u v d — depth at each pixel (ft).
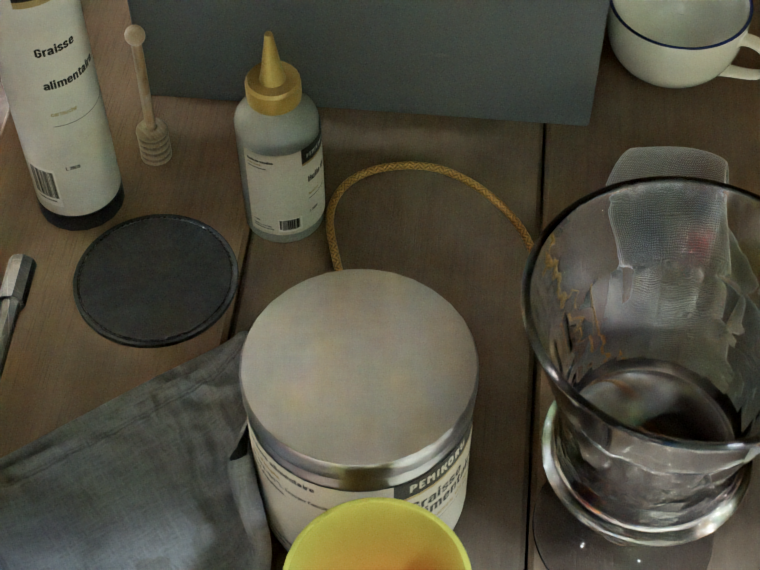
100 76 3.060
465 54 2.836
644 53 2.890
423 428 2.037
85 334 2.641
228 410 2.512
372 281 2.201
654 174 2.615
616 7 3.047
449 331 2.142
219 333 2.642
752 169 2.892
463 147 2.932
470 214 2.821
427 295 2.184
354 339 2.134
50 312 2.672
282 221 2.711
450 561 1.971
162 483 2.430
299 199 2.672
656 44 2.855
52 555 2.345
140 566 2.334
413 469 2.041
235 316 2.677
